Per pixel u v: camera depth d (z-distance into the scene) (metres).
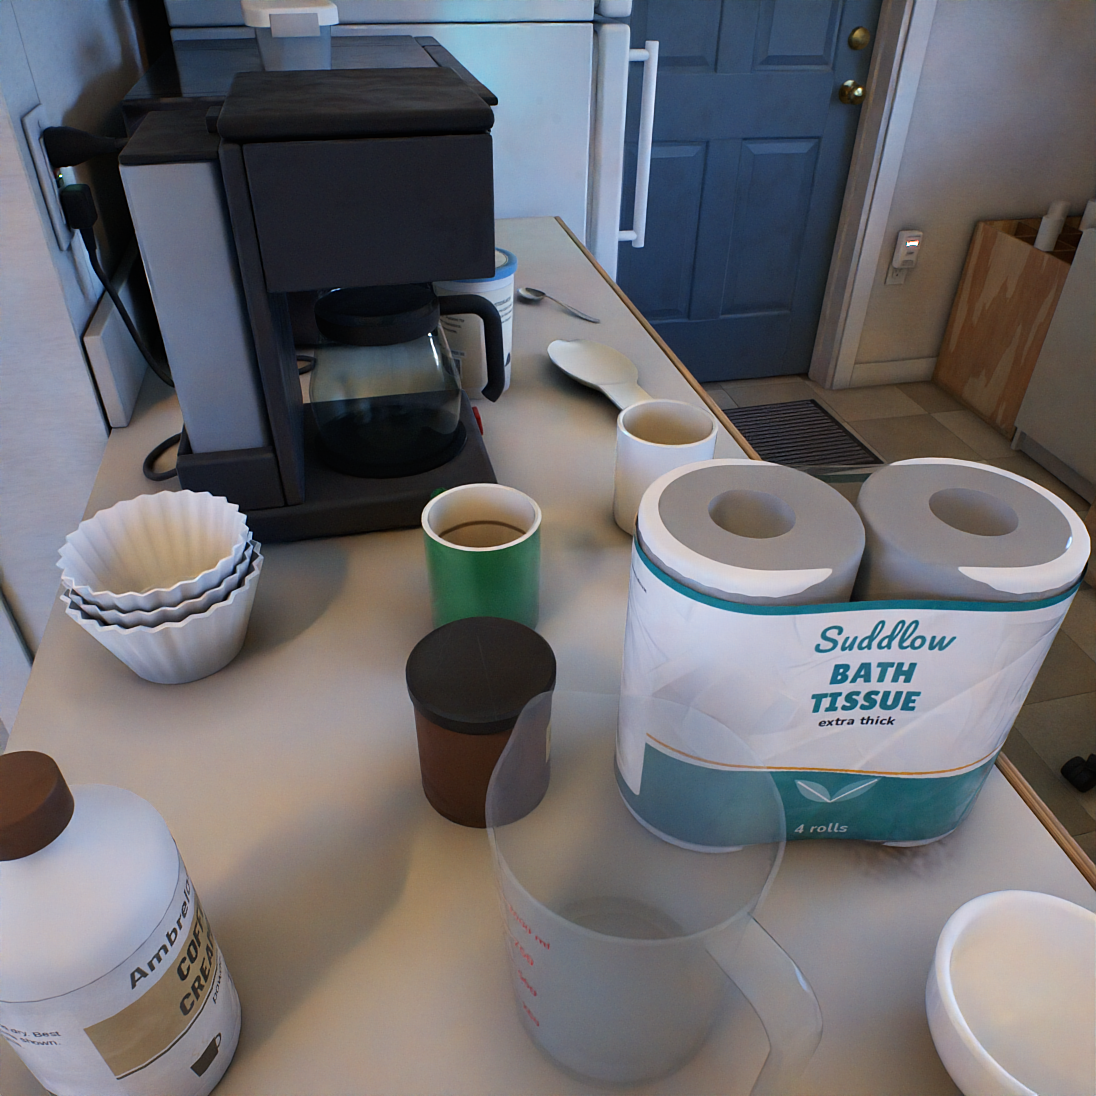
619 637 0.644
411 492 0.725
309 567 0.704
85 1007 0.311
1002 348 2.729
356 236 0.591
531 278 1.249
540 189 1.496
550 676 0.477
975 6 2.383
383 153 0.564
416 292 0.739
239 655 0.622
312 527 0.717
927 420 2.854
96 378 0.848
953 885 0.483
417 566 0.708
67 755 0.546
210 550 0.626
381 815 0.515
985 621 0.393
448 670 0.482
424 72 0.680
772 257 2.806
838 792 0.468
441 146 0.570
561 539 0.741
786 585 0.379
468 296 0.729
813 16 2.404
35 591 0.967
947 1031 0.368
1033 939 0.417
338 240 0.589
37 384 0.836
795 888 0.481
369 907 0.468
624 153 2.509
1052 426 2.513
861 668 0.412
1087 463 2.405
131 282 0.967
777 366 3.053
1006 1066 0.400
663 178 2.575
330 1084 0.396
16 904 0.296
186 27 1.257
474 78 0.966
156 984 0.332
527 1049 0.411
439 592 0.604
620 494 0.731
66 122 0.862
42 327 0.807
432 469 0.751
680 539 0.401
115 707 0.579
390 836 0.504
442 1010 0.425
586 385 0.946
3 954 0.292
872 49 2.492
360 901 0.471
